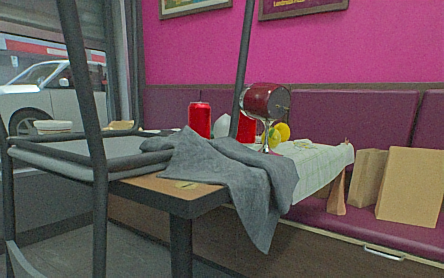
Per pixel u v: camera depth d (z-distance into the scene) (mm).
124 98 2036
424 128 1137
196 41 1772
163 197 383
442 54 1112
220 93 1665
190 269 929
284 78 1502
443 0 1074
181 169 491
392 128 1201
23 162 620
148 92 2019
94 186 397
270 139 778
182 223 858
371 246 950
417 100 1136
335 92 1300
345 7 1246
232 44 1632
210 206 398
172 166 493
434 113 1107
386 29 1197
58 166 452
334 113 1323
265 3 1455
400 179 987
